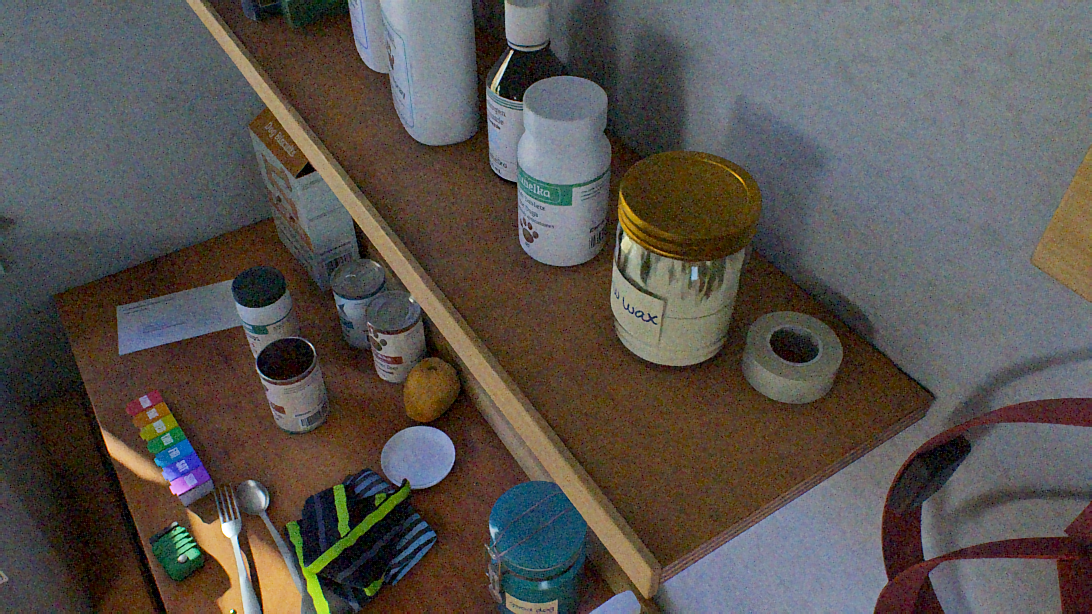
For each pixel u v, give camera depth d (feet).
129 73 4.021
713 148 1.862
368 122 2.196
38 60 3.778
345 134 2.159
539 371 1.628
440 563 3.436
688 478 1.466
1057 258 1.209
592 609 3.306
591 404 1.574
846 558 2.034
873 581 1.979
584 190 1.687
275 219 4.662
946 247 1.442
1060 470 1.421
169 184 4.466
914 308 1.554
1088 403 1.155
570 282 1.795
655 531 1.396
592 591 3.357
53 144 4.028
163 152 4.343
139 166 4.319
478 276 1.806
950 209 1.406
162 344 4.234
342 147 2.121
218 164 4.548
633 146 2.123
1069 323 1.304
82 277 4.516
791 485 1.458
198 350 4.211
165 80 4.131
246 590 3.326
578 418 1.552
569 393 1.592
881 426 1.542
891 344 1.637
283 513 3.590
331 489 3.548
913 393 1.594
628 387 1.602
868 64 1.432
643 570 1.356
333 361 4.165
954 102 1.324
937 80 1.334
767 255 1.848
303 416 3.798
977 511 1.616
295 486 3.680
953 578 1.745
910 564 1.631
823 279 1.728
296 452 3.800
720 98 1.780
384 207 1.962
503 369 1.615
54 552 3.584
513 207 1.963
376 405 3.981
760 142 1.729
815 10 1.482
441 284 1.789
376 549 3.353
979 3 1.228
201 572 3.407
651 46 1.908
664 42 1.864
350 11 2.344
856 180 1.553
